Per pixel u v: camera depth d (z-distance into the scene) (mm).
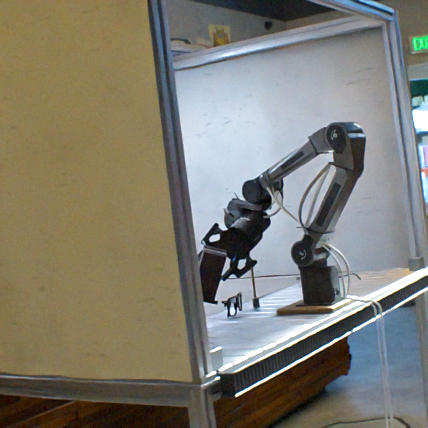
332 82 2500
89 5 1365
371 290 2062
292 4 9676
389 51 2339
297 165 1887
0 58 1490
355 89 2459
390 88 2407
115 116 1359
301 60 2556
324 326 1674
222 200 2753
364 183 2468
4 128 1496
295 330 1663
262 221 1958
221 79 2708
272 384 3504
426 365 2368
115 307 1397
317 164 2563
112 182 1372
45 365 1506
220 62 2704
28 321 1509
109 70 1356
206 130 2763
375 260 2468
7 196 1505
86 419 2514
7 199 1505
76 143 1406
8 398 2255
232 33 8664
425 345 2365
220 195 2756
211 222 2786
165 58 1343
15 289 1515
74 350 1451
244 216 1987
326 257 1918
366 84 2438
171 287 1327
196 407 1365
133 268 1370
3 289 1537
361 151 1815
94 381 1461
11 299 1523
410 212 2351
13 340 1534
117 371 1407
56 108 1428
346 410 3738
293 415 3779
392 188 2426
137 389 1420
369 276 2338
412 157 2334
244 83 2673
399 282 2153
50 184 1449
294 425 3617
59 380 1507
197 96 2769
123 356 1398
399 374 4256
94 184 1395
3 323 1554
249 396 3336
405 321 5702
